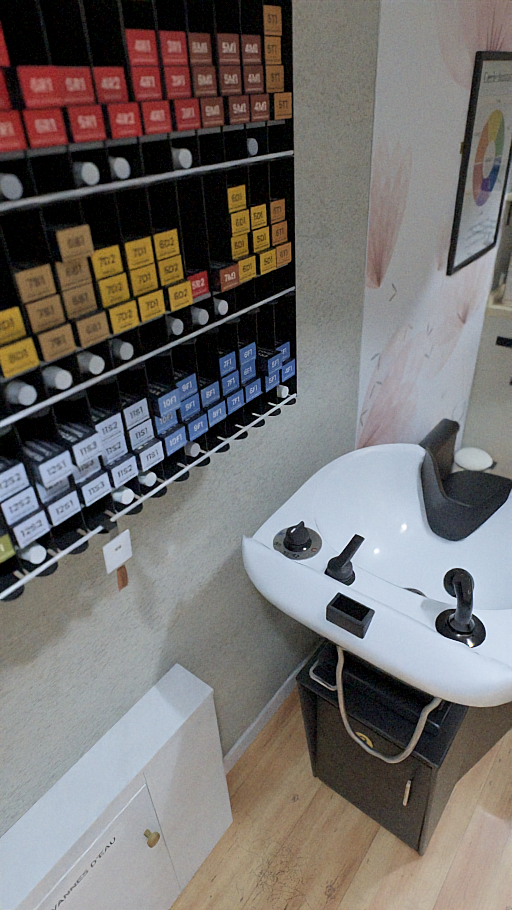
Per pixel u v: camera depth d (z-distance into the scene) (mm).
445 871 1450
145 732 1146
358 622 882
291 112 742
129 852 1155
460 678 814
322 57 1039
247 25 682
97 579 989
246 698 1652
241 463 1243
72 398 593
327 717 1419
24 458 592
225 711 1567
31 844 983
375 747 1343
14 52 509
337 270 1315
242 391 855
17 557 623
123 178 590
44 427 631
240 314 787
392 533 1339
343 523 1310
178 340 706
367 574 1034
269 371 879
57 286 562
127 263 622
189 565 1204
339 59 1080
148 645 1174
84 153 578
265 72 696
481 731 1538
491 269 2265
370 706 1218
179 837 1328
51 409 599
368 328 1538
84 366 626
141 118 572
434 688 833
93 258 588
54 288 562
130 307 631
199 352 814
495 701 823
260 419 911
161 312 674
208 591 1298
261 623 1577
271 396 955
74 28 510
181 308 710
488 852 1480
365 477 1348
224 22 652
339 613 899
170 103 595
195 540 1193
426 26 1294
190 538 1176
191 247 728
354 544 1040
